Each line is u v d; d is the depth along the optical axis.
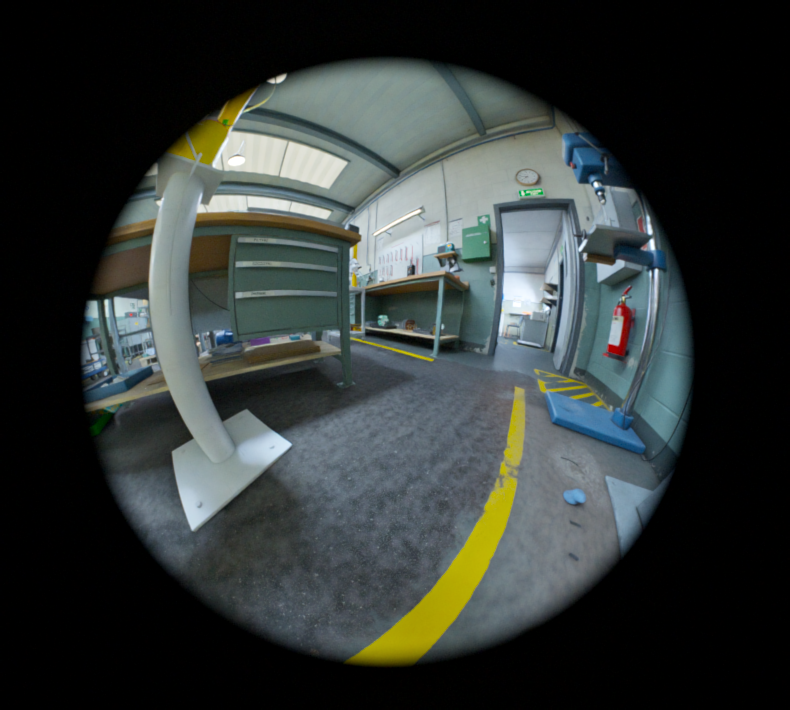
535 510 0.160
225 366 0.509
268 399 0.619
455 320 1.924
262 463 0.290
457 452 0.398
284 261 0.451
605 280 0.369
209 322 0.648
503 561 0.087
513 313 4.392
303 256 0.495
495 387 0.827
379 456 0.394
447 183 1.308
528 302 3.875
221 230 0.232
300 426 0.483
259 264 0.372
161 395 0.345
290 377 0.891
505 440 0.414
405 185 1.804
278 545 0.119
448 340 1.628
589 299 0.649
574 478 0.176
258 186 1.318
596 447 0.217
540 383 0.848
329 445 0.418
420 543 0.165
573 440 0.305
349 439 0.453
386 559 0.136
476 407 0.633
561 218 0.974
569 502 0.125
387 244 2.542
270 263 0.399
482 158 0.762
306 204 2.488
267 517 0.167
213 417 0.243
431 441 0.452
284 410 0.559
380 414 0.594
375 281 3.040
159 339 0.106
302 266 0.486
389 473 0.339
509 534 0.136
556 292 2.017
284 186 1.660
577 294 0.755
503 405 0.630
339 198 2.548
